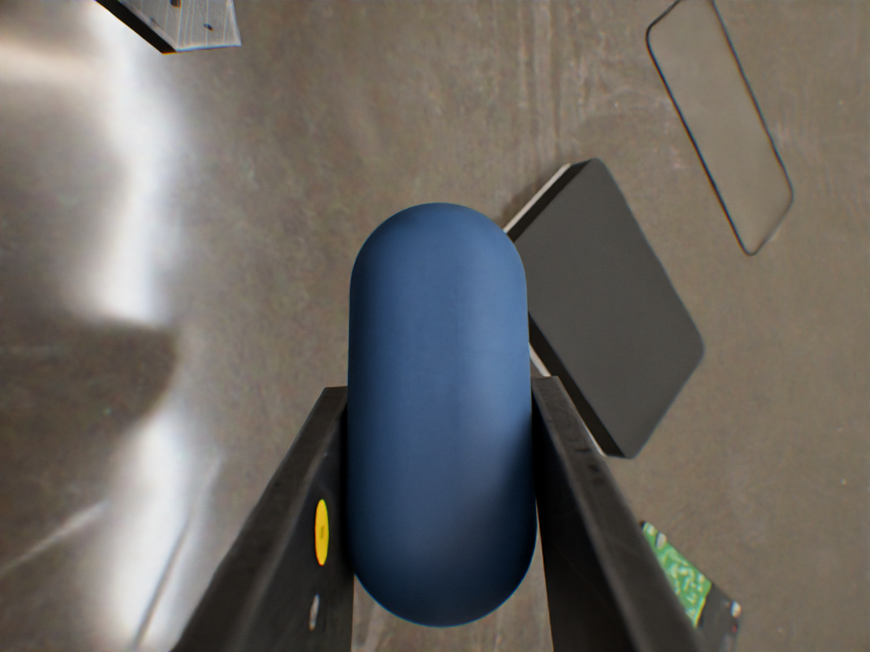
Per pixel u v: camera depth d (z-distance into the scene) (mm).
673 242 365
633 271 321
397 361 87
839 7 470
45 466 202
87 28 211
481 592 82
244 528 64
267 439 240
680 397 366
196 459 226
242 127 237
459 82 290
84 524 208
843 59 472
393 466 84
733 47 400
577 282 301
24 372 200
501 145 301
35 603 200
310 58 252
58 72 207
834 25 466
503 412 86
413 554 81
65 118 207
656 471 353
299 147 249
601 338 308
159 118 222
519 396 89
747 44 408
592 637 60
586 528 61
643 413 322
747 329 401
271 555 59
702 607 361
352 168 261
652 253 329
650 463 351
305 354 248
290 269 246
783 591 415
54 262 205
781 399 419
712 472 379
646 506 348
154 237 221
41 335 203
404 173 273
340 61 259
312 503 73
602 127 337
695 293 375
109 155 214
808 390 436
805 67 444
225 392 232
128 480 215
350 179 260
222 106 234
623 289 317
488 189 297
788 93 432
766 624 405
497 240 93
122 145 216
